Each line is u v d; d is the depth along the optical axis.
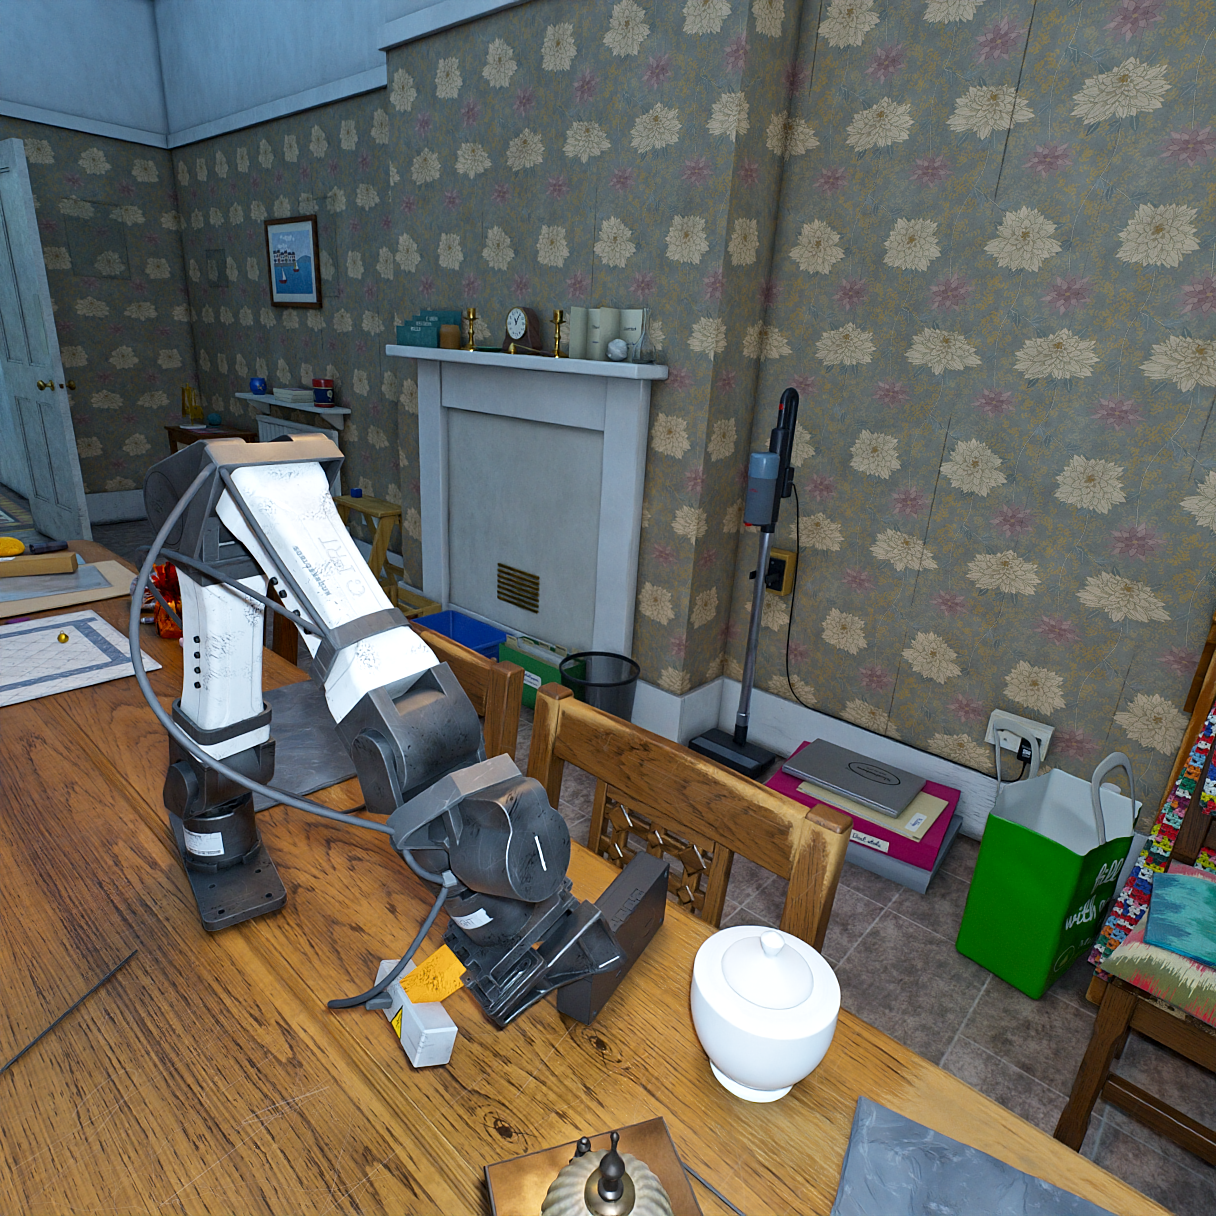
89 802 0.842
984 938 1.678
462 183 2.634
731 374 2.206
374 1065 0.561
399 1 2.651
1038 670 1.963
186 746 0.410
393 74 2.751
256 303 4.294
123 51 4.308
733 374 2.213
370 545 3.994
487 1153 0.505
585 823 2.121
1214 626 1.586
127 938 0.662
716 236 2.035
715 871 0.770
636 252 2.216
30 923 0.672
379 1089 0.543
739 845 0.742
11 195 3.682
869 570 2.211
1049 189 1.729
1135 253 1.651
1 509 5.058
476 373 2.740
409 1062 0.565
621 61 2.113
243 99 3.926
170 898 0.710
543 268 2.470
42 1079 0.536
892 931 1.788
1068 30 1.646
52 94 4.134
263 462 0.509
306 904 0.713
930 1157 0.514
